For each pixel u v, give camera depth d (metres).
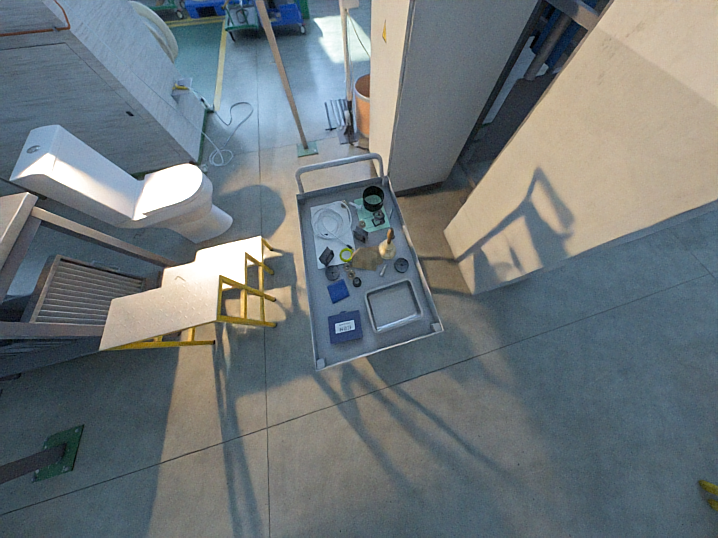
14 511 0.996
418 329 0.643
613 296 1.460
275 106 2.324
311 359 1.284
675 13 0.437
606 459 1.092
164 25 1.863
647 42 0.482
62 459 1.072
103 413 1.161
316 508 1.012
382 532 0.979
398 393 1.213
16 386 1.210
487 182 1.087
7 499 1.013
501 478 1.061
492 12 0.807
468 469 1.075
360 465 1.080
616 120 0.562
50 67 1.166
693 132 0.446
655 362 1.286
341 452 1.101
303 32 3.012
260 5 1.150
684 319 1.396
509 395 1.212
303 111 2.292
